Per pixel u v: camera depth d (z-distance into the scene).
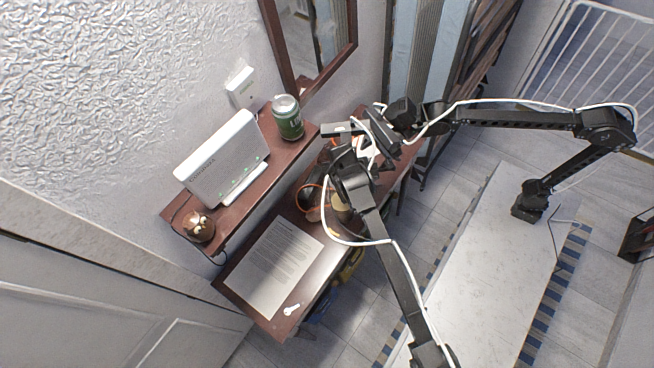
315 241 1.179
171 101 0.678
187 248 0.968
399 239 1.977
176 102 0.689
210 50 0.694
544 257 1.246
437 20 1.302
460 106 0.870
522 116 0.858
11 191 0.511
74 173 0.589
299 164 1.288
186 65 0.666
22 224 0.548
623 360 1.492
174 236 0.894
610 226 1.903
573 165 1.012
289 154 0.847
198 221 0.698
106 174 0.640
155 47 0.596
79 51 0.503
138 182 0.711
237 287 1.132
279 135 0.876
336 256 1.149
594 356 1.635
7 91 0.457
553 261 1.237
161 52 0.610
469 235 1.307
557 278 1.796
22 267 0.592
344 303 1.846
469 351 1.133
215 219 0.785
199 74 0.702
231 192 0.799
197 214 0.704
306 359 1.740
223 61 0.737
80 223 0.633
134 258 0.796
